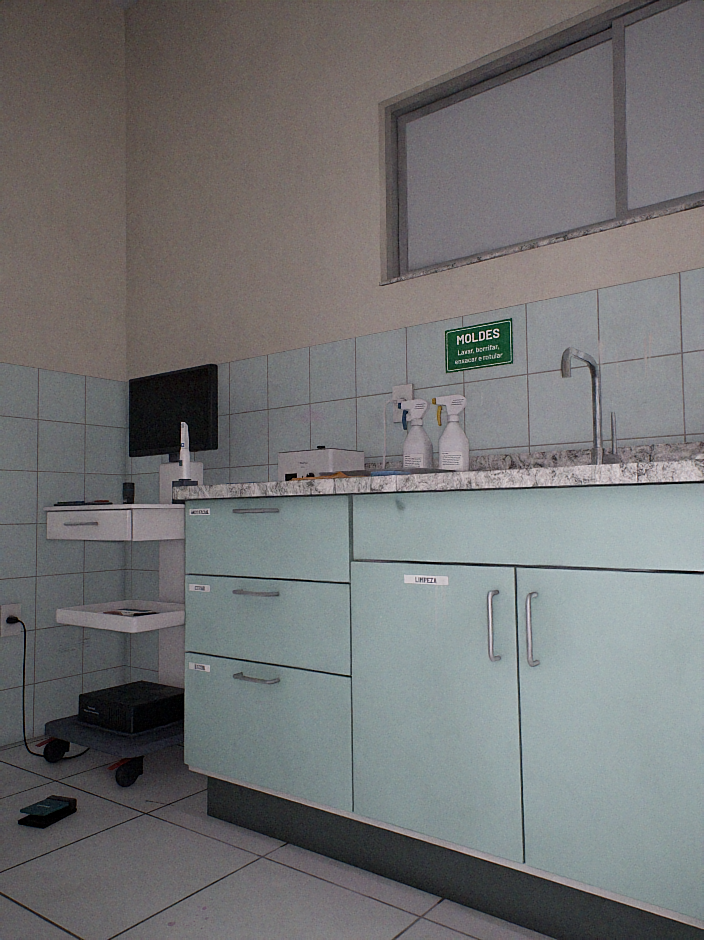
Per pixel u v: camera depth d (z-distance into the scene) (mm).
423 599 1577
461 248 2307
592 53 2078
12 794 2245
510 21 2149
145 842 1894
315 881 1679
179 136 3043
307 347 2568
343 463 2216
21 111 2896
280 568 1832
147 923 1523
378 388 2376
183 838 1912
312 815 1829
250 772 1868
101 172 3163
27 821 2015
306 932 1479
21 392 2828
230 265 2832
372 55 2450
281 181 2683
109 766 2472
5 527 2757
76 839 1922
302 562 1789
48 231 2957
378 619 1646
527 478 1398
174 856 1814
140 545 3094
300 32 2651
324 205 2554
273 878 1696
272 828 1908
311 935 1469
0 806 2155
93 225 3119
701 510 1252
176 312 3019
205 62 2959
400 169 2449
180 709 2518
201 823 2002
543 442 2029
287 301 2644
